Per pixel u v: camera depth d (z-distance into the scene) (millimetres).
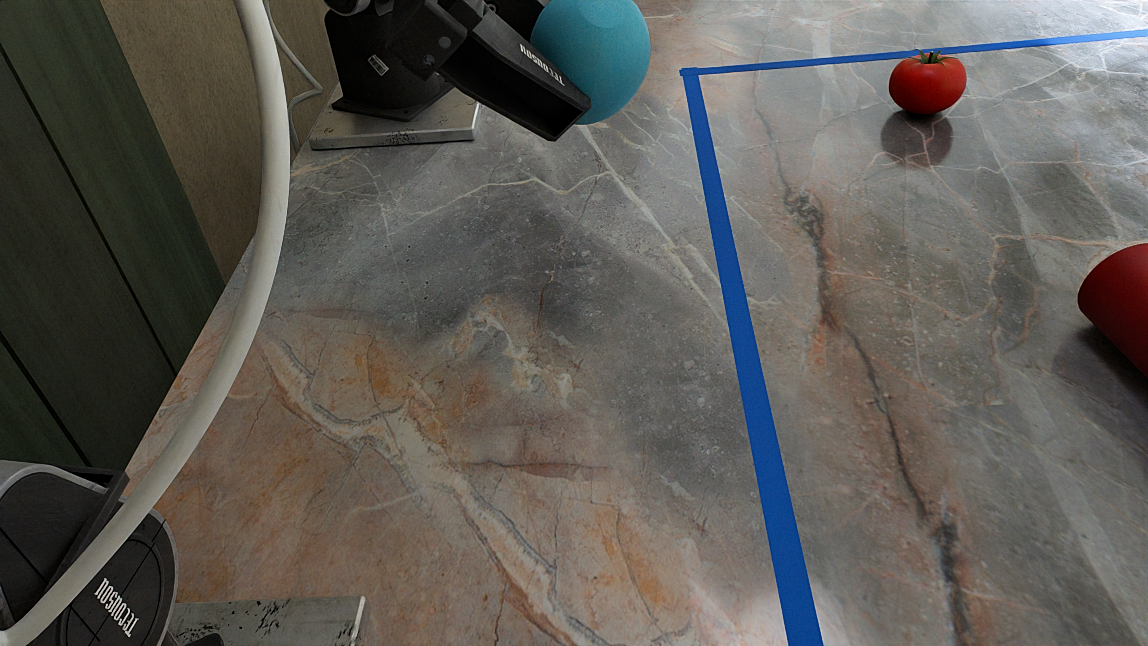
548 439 482
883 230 608
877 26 883
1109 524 410
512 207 676
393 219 677
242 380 544
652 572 410
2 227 644
